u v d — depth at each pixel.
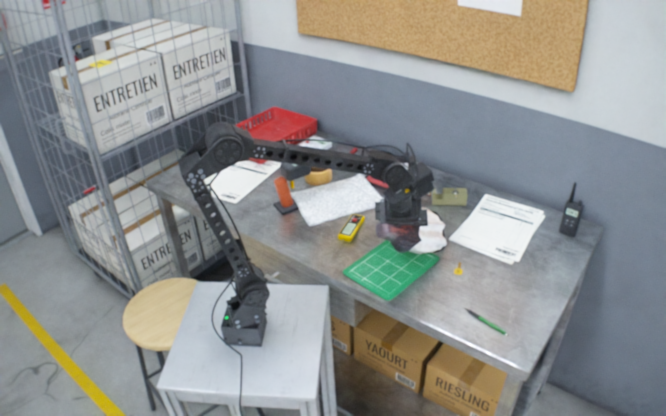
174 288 1.762
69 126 1.979
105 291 2.672
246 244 1.675
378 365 1.957
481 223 1.634
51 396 2.083
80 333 2.412
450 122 1.828
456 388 1.730
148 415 2.029
